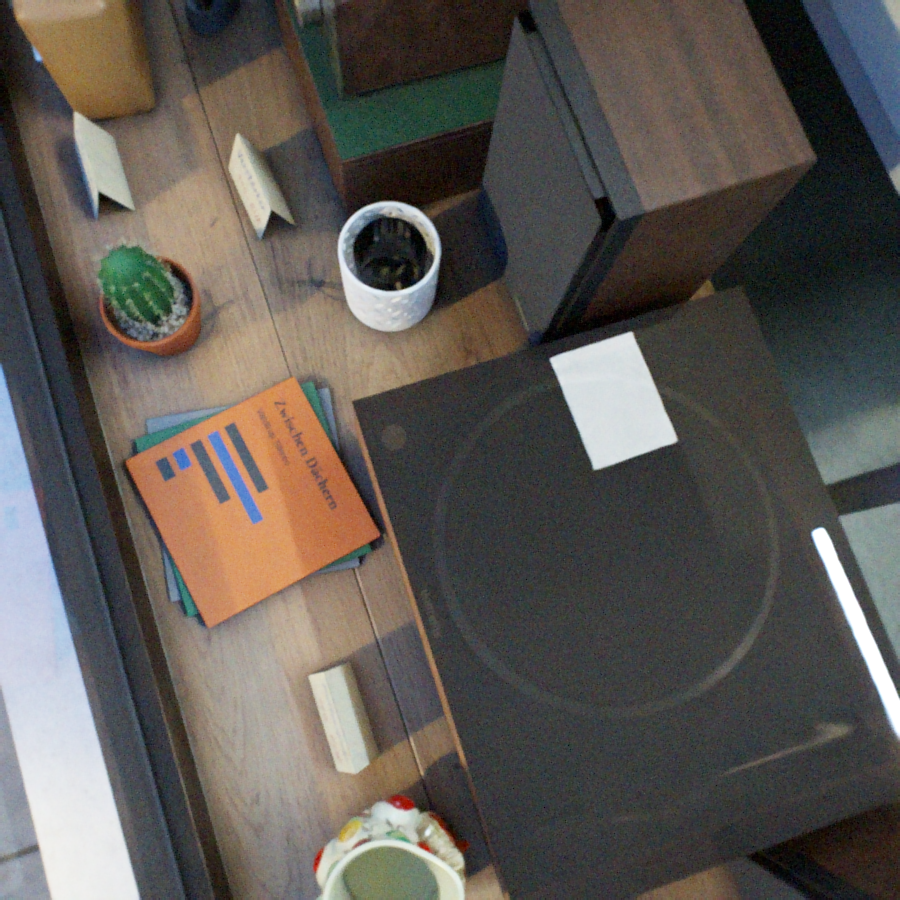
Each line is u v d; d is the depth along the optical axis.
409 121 0.772
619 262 0.662
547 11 0.606
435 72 0.767
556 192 0.645
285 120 0.911
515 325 0.874
